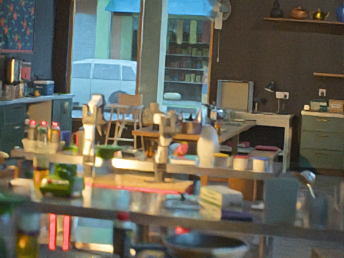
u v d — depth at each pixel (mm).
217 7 12308
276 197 3936
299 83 12430
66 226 5912
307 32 12352
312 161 11934
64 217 5910
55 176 4349
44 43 12736
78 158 5947
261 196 9554
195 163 5824
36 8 12308
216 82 12690
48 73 13000
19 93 10820
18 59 11826
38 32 12465
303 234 3830
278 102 12515
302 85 12422
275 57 12478
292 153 12523
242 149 12190
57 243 6054
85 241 6059
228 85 12618
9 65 11075
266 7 12453
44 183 4310
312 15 12318
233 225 3896
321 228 3830
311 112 11865
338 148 11844
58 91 13224
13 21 11503
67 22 13116
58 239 6064
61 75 13196
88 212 4040
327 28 12285
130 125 13016
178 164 5819
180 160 5843
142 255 2710
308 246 7257
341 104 12114
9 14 11351
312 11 12314
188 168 5786
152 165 5837
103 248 5983
